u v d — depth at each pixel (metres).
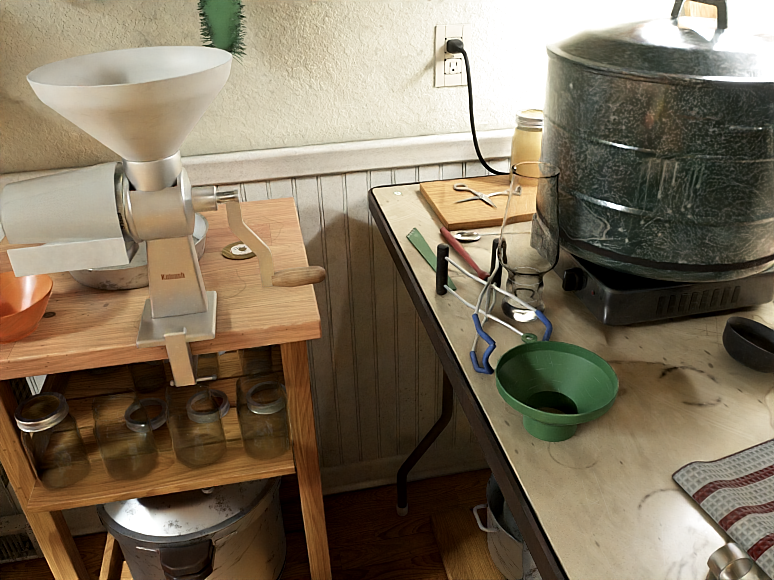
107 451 1.056
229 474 1.008
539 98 1.318
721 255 0.751
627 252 0.780
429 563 1.531
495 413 0.708
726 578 0.386
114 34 1.100
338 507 1.685
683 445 0.657
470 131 1.320
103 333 0.863
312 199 1.319
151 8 1.093
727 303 0.846
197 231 1.105
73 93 0.633
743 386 0.736
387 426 1.664
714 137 0.680
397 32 1.197
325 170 1.286
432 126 1.301
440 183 1.268
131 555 1.169
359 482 1.731
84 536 1.613
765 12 1.091
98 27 1.090
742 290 0.840
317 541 1.209
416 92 1.260
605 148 0.744
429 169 1.339
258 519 1.201
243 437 1.082
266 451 1.051
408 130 1.295
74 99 0.639
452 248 1.058
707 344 0.809
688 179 0.709
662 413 0.700
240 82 1.184
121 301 0.935
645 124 0.701
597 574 0.531
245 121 1.220
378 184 1.332
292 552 1.414
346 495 1.720
